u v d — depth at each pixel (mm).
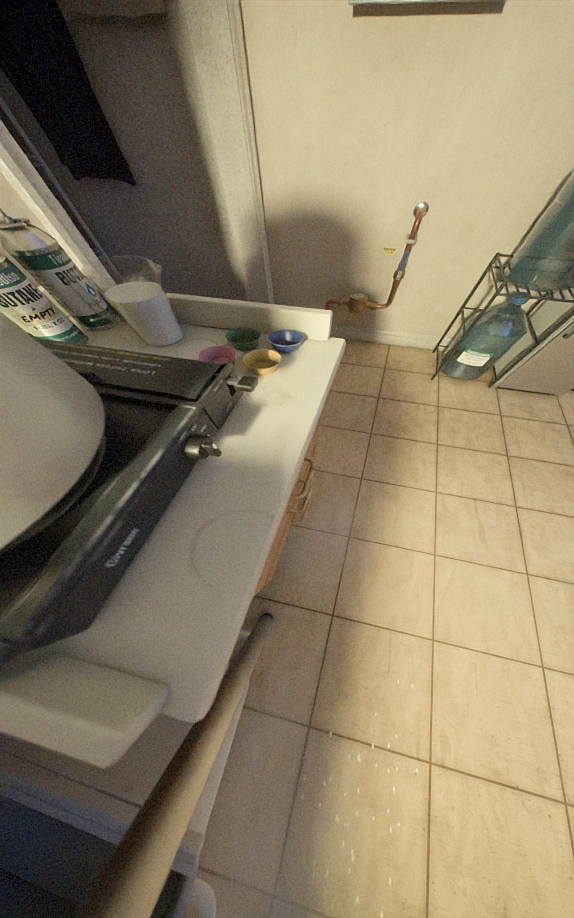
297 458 311
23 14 757
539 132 785
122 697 169
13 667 175
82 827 262
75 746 138
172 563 242
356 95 791
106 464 229
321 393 375
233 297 1555
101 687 174
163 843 176
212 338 455
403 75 743
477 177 898
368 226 1091
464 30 664
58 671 180
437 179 922
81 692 165
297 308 406
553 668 730
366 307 1359
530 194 909
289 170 980
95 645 207
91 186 1164
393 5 653
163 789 209
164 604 223
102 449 225
